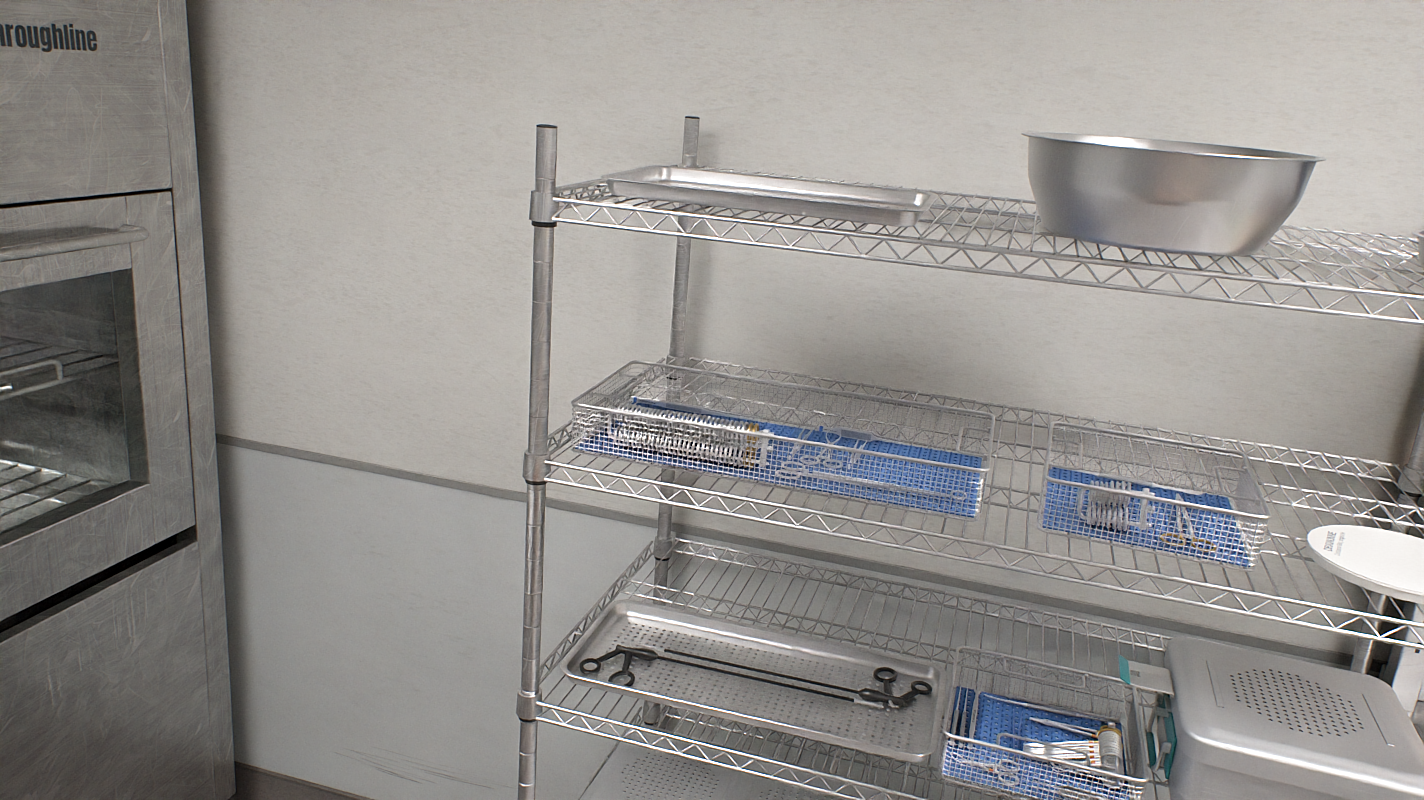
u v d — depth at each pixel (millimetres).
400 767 2467
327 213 2142
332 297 2190
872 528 1982
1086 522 1273
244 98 2128
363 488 2292
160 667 2209
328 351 2227
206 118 2165
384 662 2400
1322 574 1775
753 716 1474
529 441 1413
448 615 2315
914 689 1590
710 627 1729
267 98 2113
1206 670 1466
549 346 1380
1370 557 1268
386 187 2089
